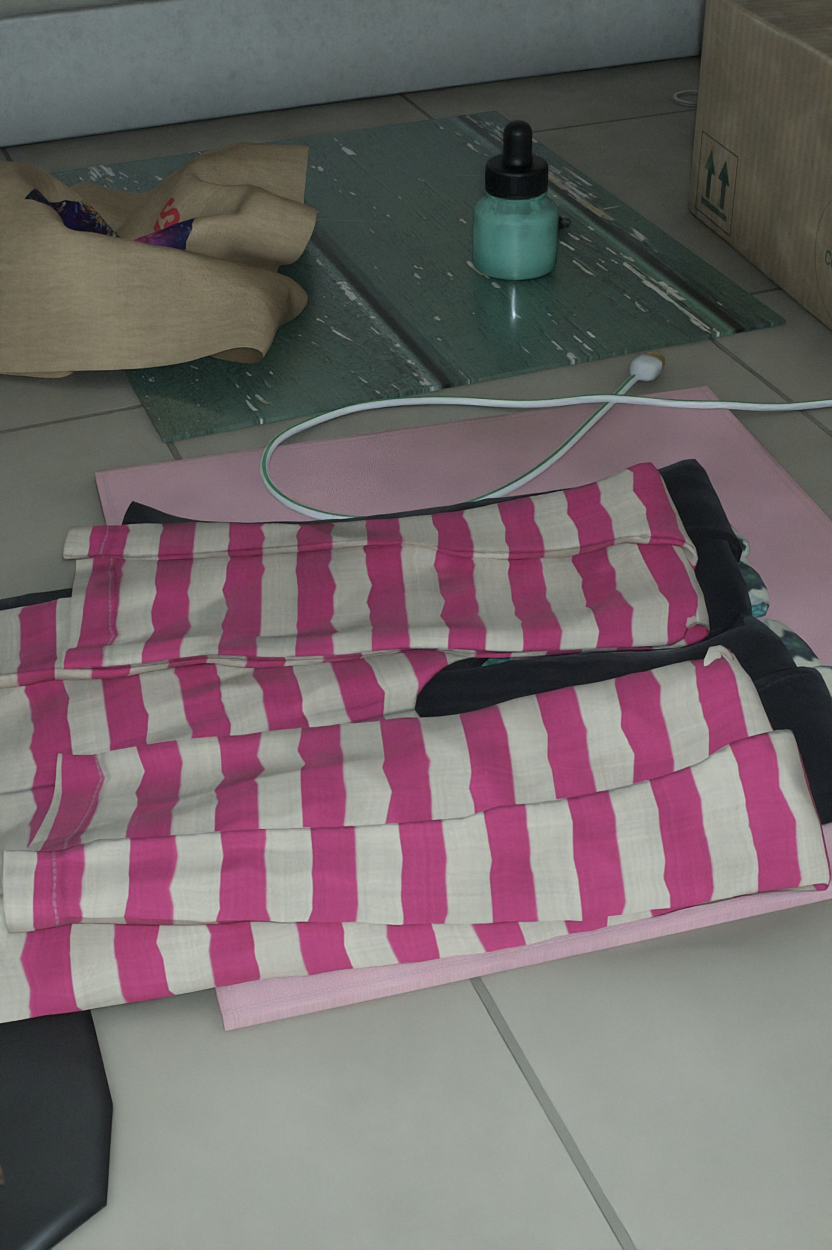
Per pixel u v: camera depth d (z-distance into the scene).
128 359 0.848
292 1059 0.491
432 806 0.536
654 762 0.555
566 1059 0.490
